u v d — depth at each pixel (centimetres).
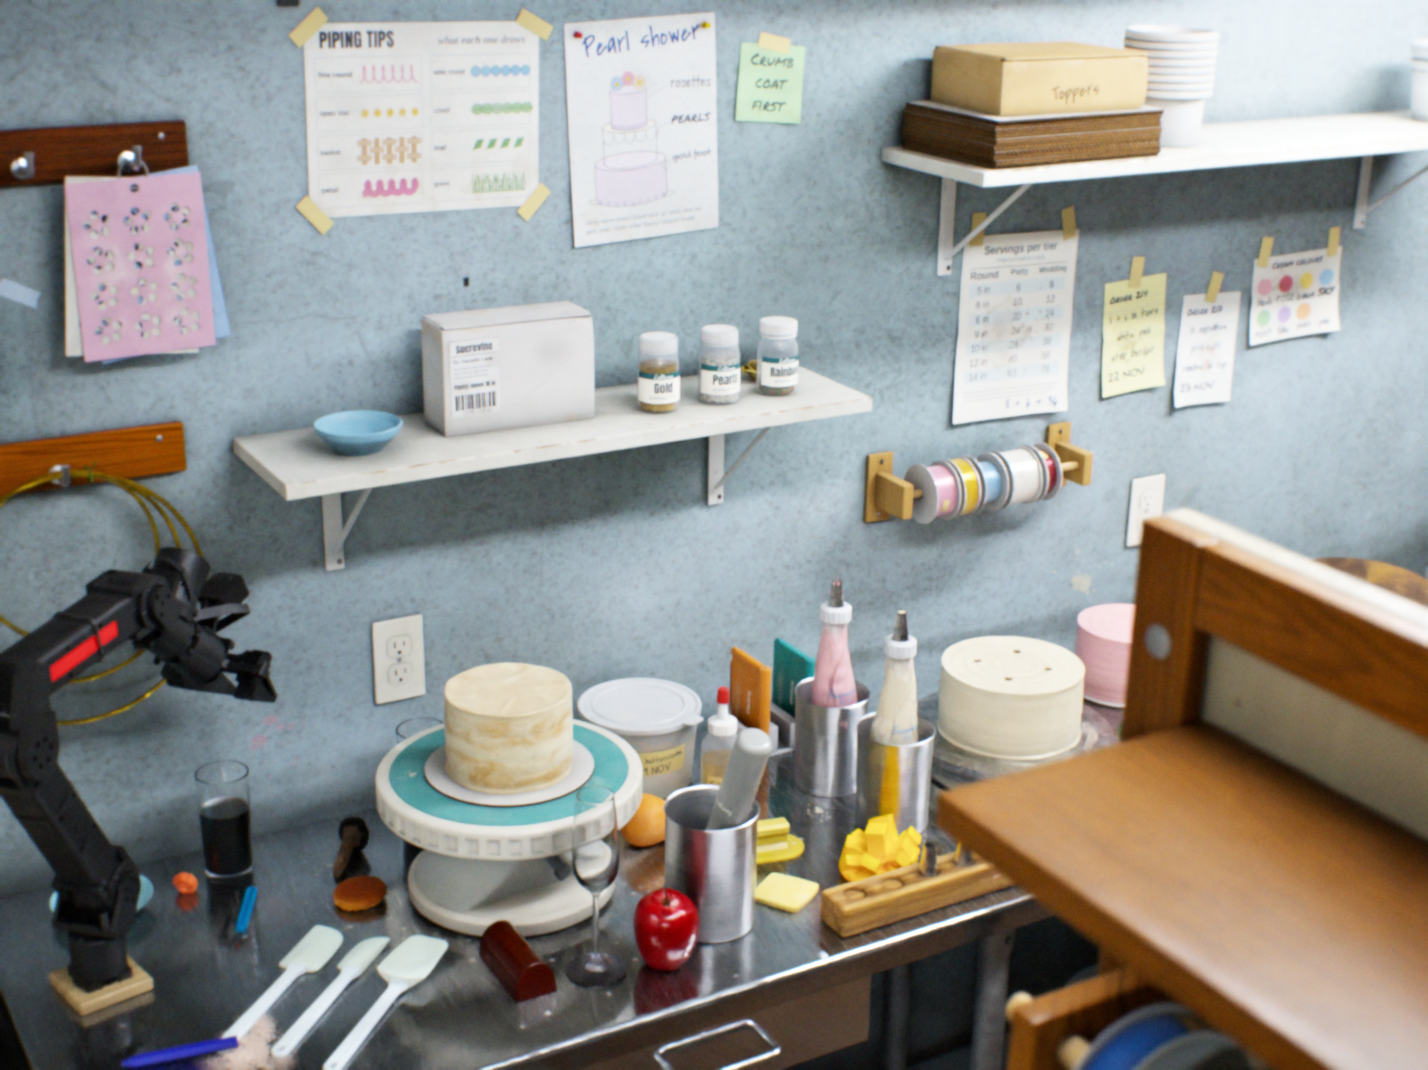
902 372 283.0
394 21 228.2
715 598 278.1
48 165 212.0
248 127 223.2
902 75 267.2
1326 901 81.4
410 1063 203.7
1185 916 80.1
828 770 260.4
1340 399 333.6
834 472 282.2
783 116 259.0
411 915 231.5
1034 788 90.7
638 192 251.3
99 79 213.1
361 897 232.0
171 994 214.8
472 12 232.8
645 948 219.2
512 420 238.6
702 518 272.7
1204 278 308.3
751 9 252.0
